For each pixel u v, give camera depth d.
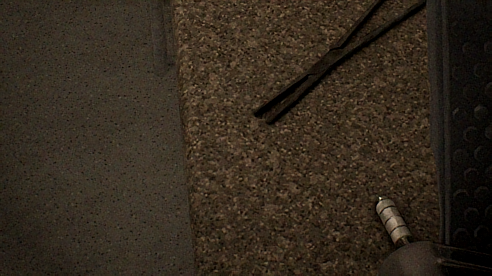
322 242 0.591
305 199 0.612
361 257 0.583
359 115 0.658
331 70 0.685
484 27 0.214
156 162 1.833
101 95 1.941
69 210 1.755
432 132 0.230
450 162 0.221
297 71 0.684
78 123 1.892
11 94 1.938
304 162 0.631
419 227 0.598
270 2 0.729
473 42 0.215
